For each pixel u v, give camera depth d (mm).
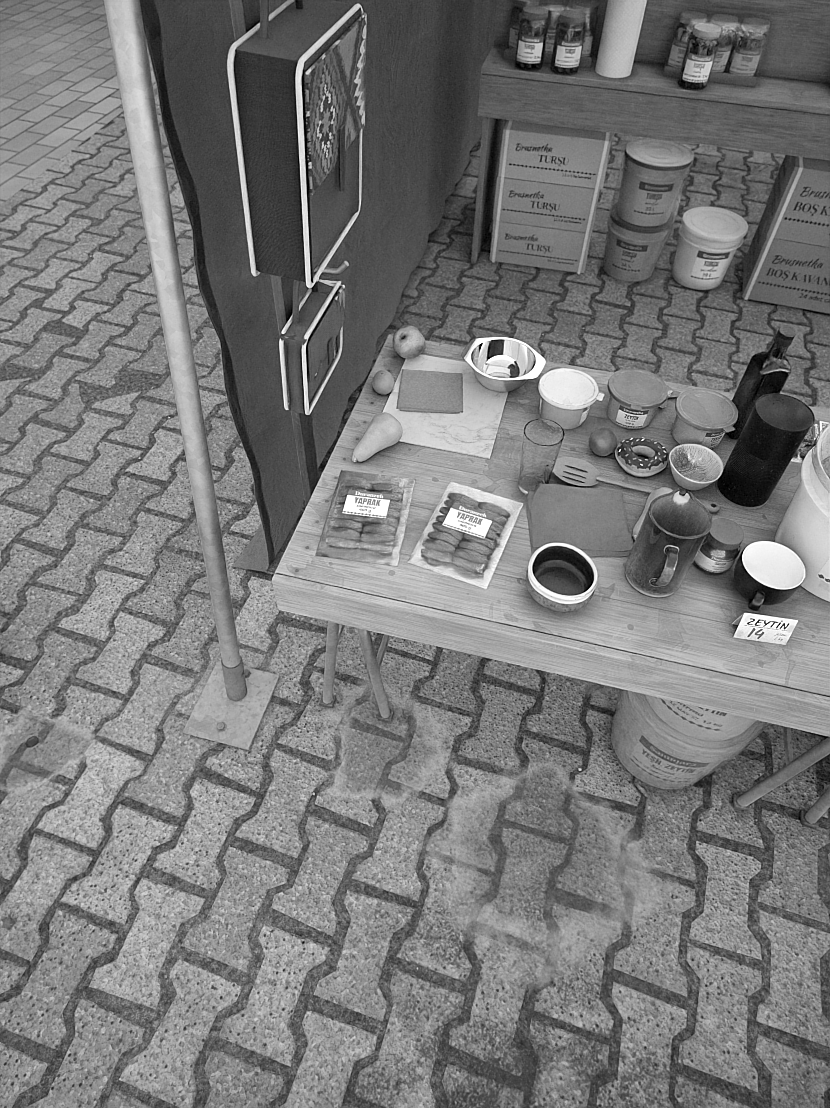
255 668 1846
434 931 1474
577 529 1335
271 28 969
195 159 1214
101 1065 1323
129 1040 1347
